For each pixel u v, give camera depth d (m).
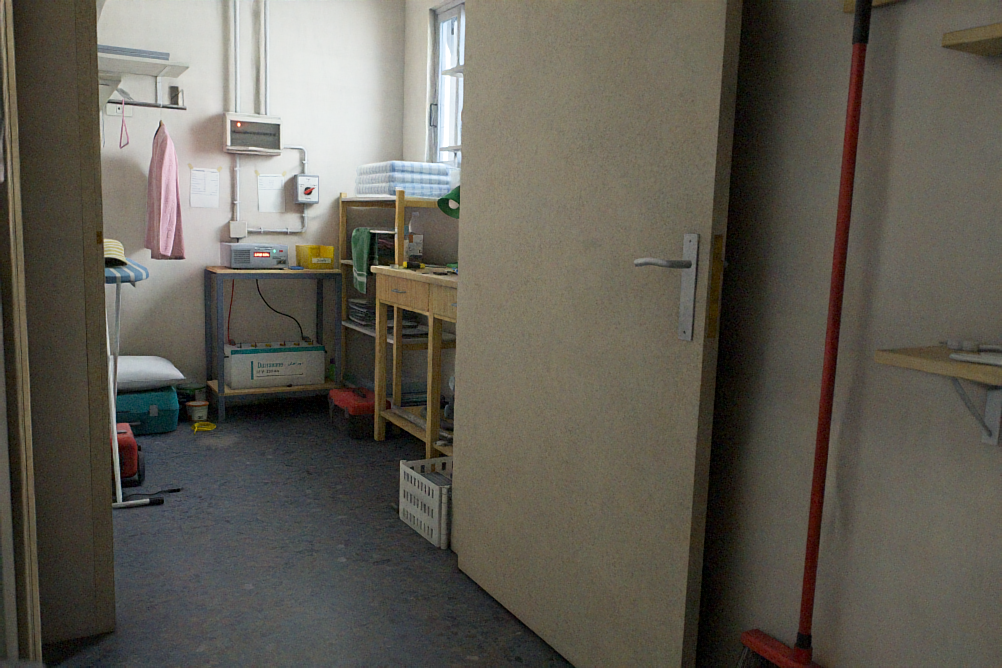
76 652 2.069
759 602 1.701
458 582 2.544
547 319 2.115
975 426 1.293
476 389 2.476
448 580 2.555
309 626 2.240
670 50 1.672
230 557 2.671
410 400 4.373
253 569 2.587
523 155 2.188
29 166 1.944
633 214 1.795
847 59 1.470
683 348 1.672
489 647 2.161
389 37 4.909
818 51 1.523
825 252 1.526
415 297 3.628
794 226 1.586
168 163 3.957
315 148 4.791
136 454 3.317
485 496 2.451
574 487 2.036
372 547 2.791
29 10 1.902
